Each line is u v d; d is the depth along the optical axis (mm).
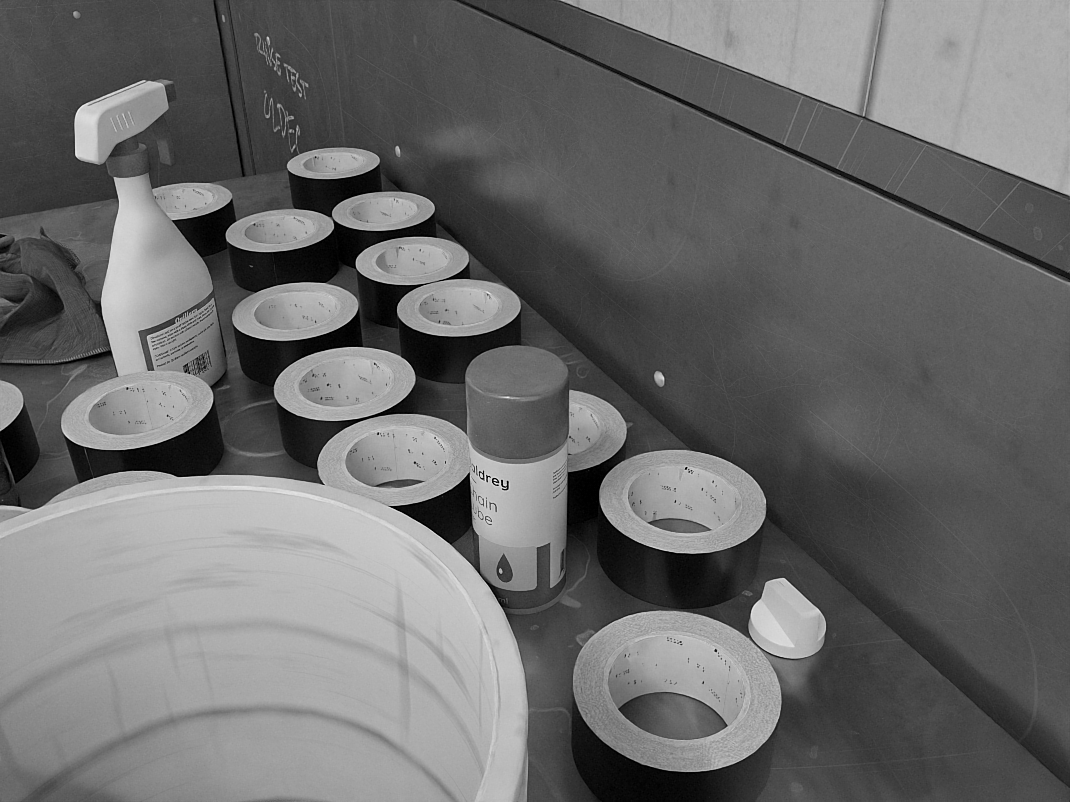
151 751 424
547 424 616
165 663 406
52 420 897
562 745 602
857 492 695
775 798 571
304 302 993
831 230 652
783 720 616
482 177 1131
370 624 384
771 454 773
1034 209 513
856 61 596
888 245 611
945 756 594
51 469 836
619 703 622
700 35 721
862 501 692
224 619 401
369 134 1454
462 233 1228
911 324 611
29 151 2136
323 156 1331
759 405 771
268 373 927
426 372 946
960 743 601
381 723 412
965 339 576
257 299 973
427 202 1186
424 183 1303
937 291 586
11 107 2081
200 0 2148
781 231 696
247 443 865
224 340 1016
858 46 592
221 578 390
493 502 646
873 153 600
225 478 374
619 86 832
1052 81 488
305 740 436
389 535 352
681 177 786
